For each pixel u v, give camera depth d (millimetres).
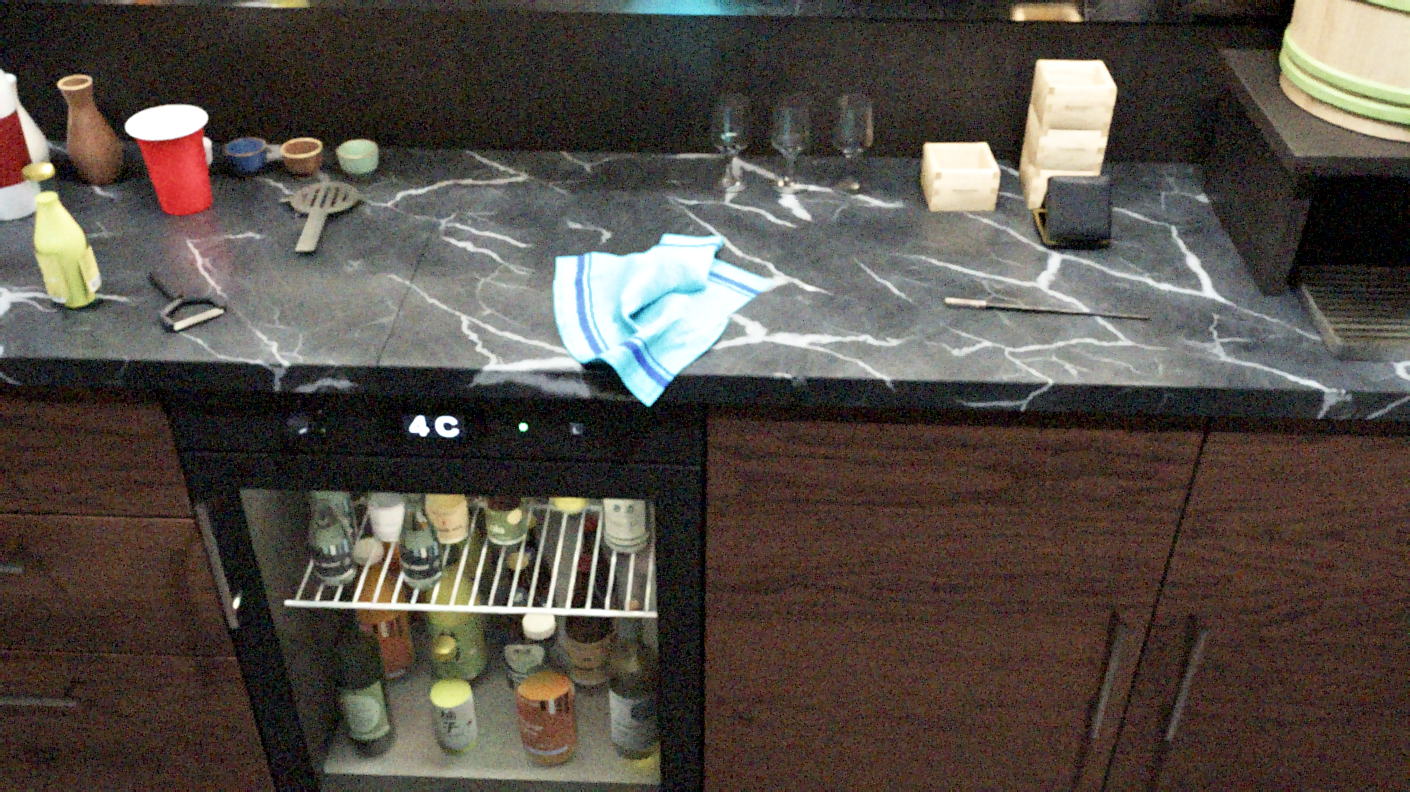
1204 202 1731
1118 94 1768
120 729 1818
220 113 1835
